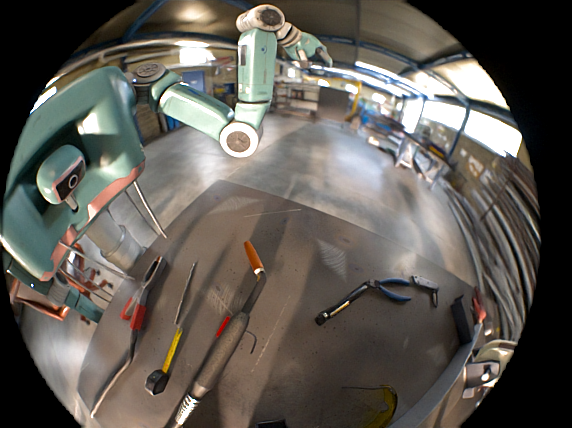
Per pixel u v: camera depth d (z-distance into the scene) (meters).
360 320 0.280
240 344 0.252
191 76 3.600
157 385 0.139
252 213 0.467
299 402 0.174
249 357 0.236
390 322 0.267
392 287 0.325
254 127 0.283
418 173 2.269
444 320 0.228
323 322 0.268
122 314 0.221
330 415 0.144
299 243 0.406
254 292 0.295
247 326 0.258
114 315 0.231
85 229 0.159
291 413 0.157
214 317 0.282
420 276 0.327
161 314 0.267
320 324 0.266
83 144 0.101
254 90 0.207
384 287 0.327
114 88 0.080
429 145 1.918
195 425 0.113
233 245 0.395
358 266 0.367
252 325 0.278
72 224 0.127
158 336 0.234
